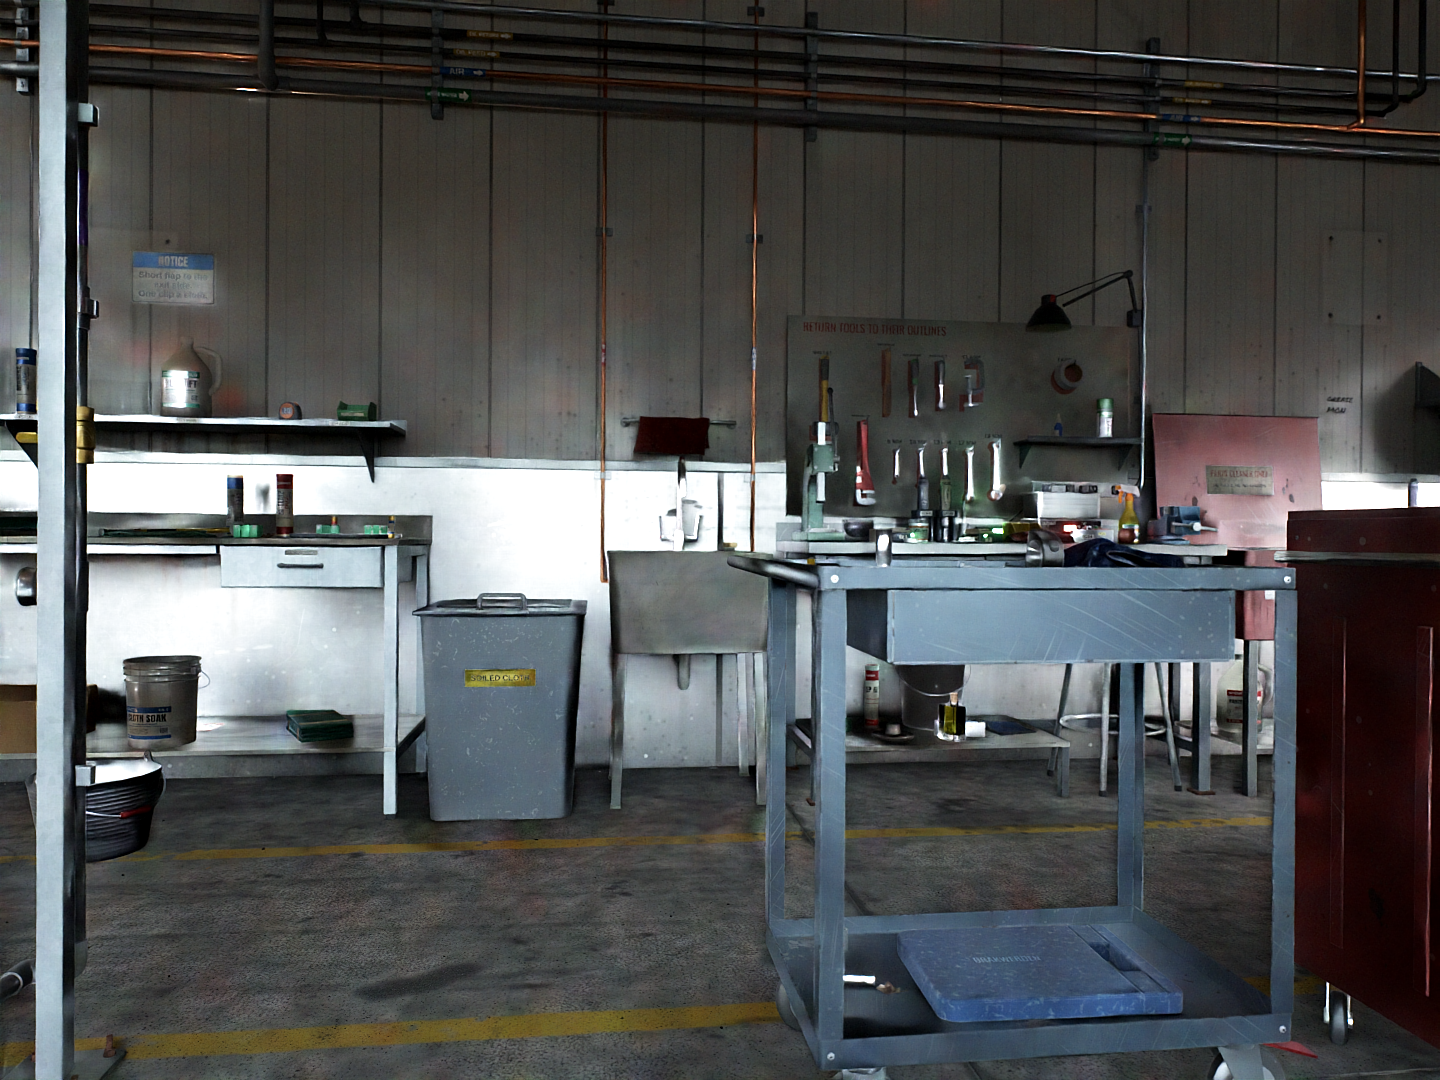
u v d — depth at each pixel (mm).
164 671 3105
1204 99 4091
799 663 3958
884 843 2949
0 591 3586
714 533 3912
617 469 3861
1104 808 3352
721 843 2938
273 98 3693
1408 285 4285
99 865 2704
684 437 3801
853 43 3970
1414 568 1513
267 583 3086
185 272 3654
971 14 4031
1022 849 2902
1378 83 4261
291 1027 1823
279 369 3702
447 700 3122
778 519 3944
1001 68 3974
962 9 4026
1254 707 3513
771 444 3938
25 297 3590
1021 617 1452
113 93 3623
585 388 3845
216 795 3437
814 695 3364
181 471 3661
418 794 3469
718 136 3904
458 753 3135
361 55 3732
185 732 3161
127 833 2773
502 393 3805
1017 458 4033
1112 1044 1468
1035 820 3203
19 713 3019
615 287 3857
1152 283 4137
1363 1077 1679
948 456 3996
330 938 2226
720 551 3793
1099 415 3992
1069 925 1834
